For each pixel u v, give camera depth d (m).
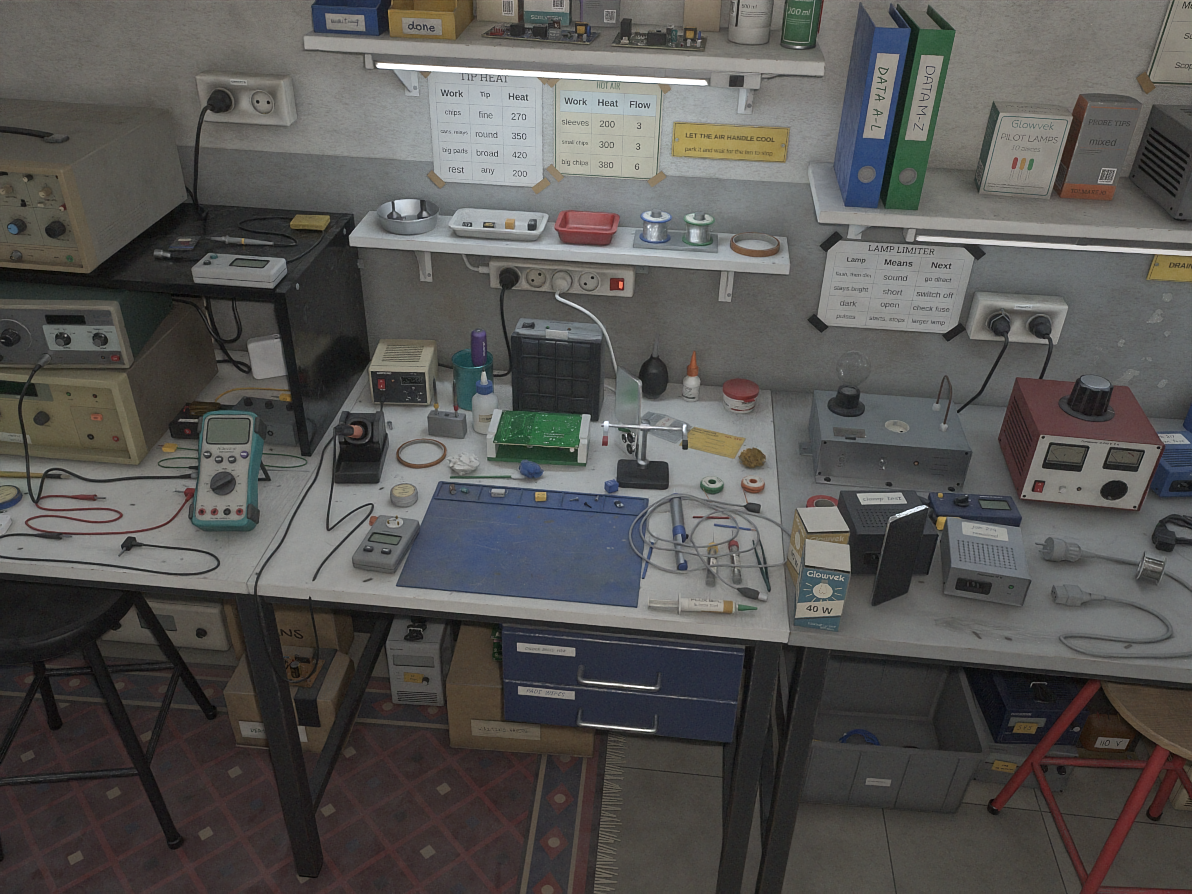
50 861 1.974
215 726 2.257
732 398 1.920
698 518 1.656
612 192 1.833
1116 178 1.604
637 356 2.012
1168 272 1.804
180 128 1.853
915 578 1.544
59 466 1.735
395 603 1.490
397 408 1.922
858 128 1.509
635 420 1.745
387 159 1.844
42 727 2.245
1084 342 1.898
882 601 1.491
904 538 1.434
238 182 1.899
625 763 2.204
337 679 2.154
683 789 2.151
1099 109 1.551
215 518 1.563
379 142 1.828
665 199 1.830
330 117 1.812
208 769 2.160
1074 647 1.422
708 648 1.508
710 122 1.747
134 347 1.692
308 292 1.704
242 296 1.622
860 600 1.499
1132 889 1.767
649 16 1.665
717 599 1.467
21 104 1.796
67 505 1.644
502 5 1.636
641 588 1.508
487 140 1.803
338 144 1.838
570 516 1.647
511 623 1.535
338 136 1.830
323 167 1.865
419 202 1.870
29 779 1.896
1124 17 1.596
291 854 1.995
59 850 1.994
